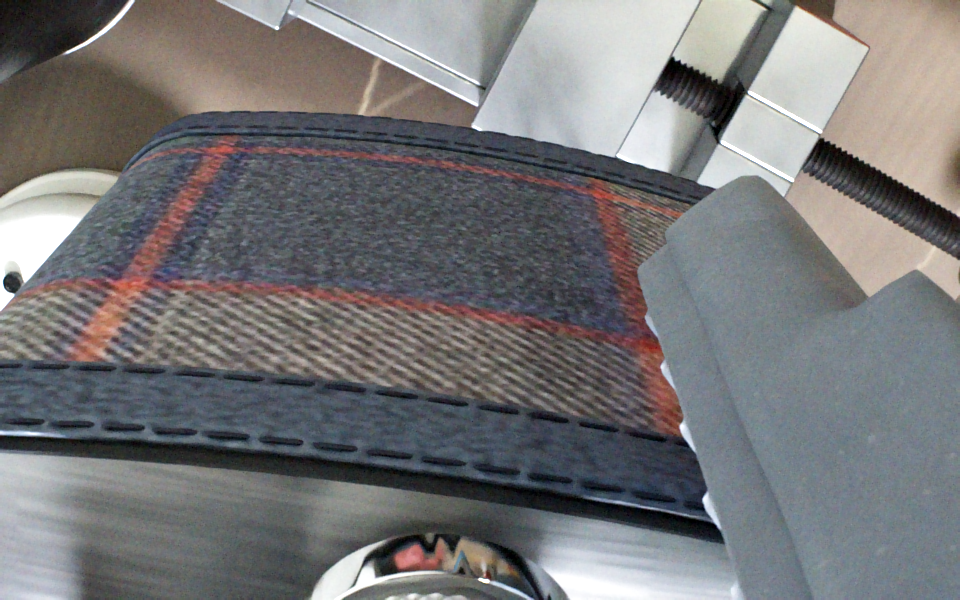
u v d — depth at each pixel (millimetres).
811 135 363
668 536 93
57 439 91
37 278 122
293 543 94
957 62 409
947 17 405
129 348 104
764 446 61
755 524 58
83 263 122
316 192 145
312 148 162
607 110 364
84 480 92
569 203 156
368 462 91
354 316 114
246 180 148
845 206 428
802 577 52
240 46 423
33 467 92
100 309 112
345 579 85
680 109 391
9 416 91
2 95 433
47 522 94
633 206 161
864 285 436
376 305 117
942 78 412
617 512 93
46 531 94
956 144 418
